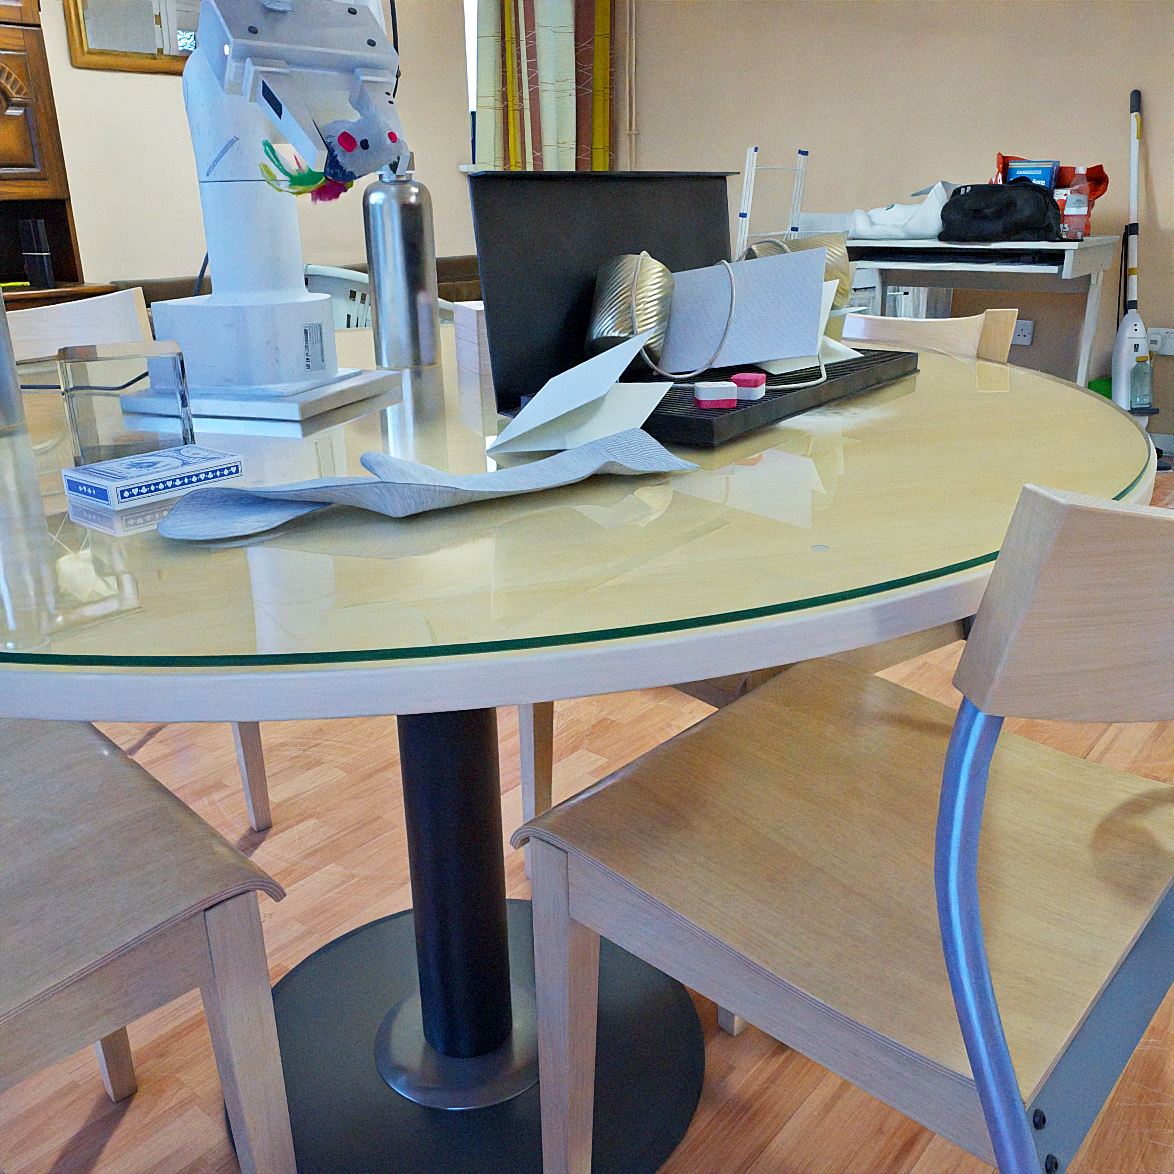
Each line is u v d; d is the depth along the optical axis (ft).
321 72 2.337
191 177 11.783
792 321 3.030
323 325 3.175
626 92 16.259
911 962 2.351
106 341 5.714
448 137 14.363
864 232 11.997
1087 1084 2.185
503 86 14.369
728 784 2.931
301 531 2.061
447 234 14.690
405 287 3.744
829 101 14.436
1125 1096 3.870
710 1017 4.279
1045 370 13.269
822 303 3.111
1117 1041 2.308
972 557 1.843
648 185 3.412
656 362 3.116
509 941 4.653
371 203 3.671
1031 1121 2.009
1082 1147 3.669
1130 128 12.294
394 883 5.153
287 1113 2.807
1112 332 12.988
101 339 5.714
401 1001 4.288
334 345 3.266
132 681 1.448
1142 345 12.131
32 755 3.137
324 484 2.108
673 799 2.851
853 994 2.260
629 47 16.158
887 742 3.189
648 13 15.802
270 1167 2.810
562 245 3.110
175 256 11.829
